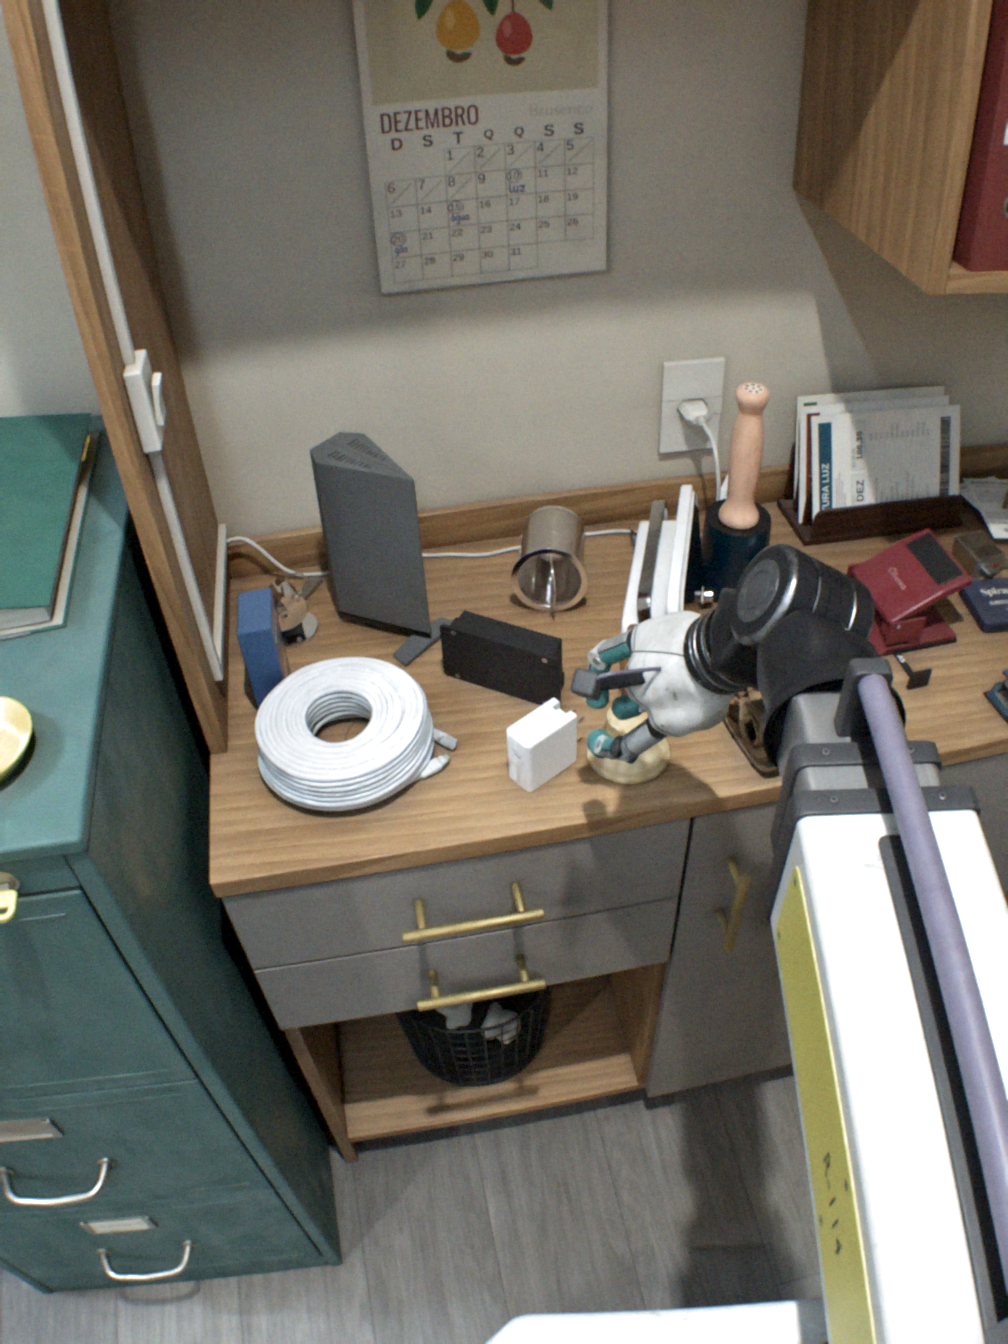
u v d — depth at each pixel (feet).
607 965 3.781
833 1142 1.283
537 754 3.119
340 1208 4.657
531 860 3.230
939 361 4.004
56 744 2.290
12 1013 2.513
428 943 3.453
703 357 3.814
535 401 3.817
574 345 3.684
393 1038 4.994
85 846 2.118
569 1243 4.514
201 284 3.243
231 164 2.988
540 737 3.099
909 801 1.448
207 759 3.696
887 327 3.853
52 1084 2.802
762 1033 4.517
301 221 3.170
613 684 2.384
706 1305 4.261
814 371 3.941
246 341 3.421
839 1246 1.215
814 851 1.510
